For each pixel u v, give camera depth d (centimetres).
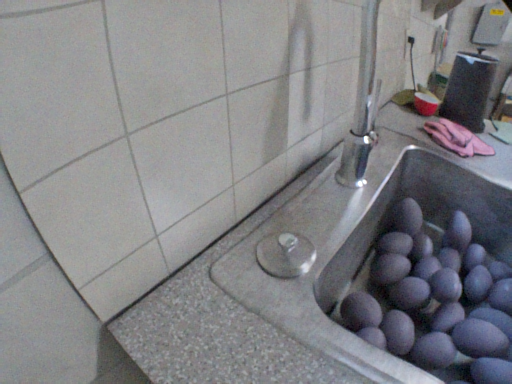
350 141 37.7
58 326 21.7
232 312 26.7
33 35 11.8
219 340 24.3
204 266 31.5
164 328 25.3
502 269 36.3
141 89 19.6
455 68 58.0
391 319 34.9
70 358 23.9
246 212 37.5
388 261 43.4
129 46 17.2
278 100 33.1
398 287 40.3
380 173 44.2
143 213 24.6
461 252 45.1
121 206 22.5
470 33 274.6
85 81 16.0
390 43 61.1
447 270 36.1
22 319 18.3
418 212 46.9
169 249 29.0
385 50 59.1
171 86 21.5
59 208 18.1
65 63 14.3
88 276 22.1
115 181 21.1
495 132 60.1
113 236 22.9
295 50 31.6
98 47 15.5
